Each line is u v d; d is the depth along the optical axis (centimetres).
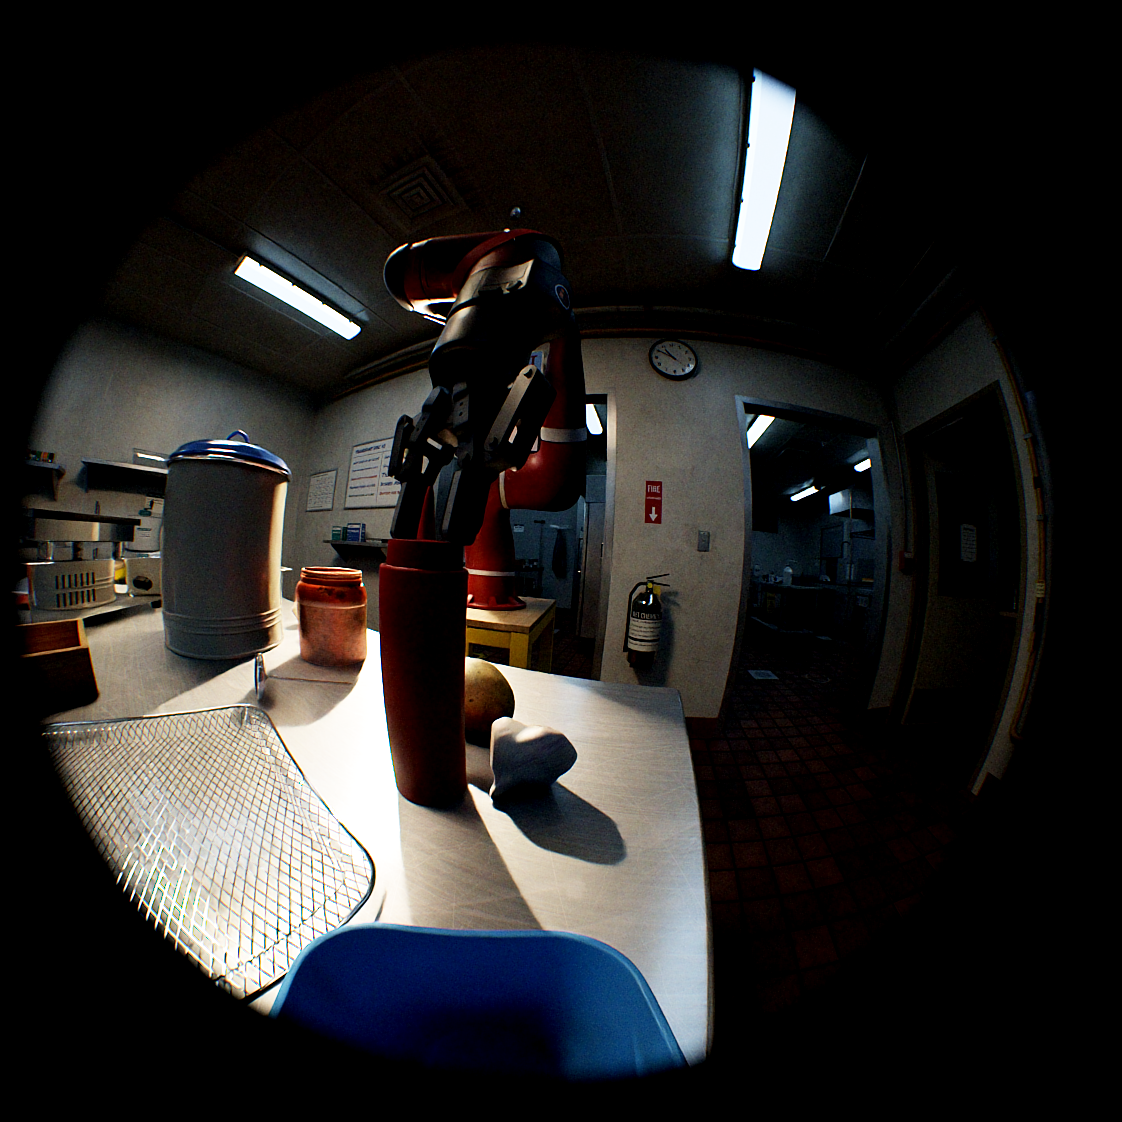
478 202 87.6
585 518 376.9
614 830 15.1
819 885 35.0
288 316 145.4
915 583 106.5
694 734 165.8
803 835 61.5
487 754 24.3
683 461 173.8
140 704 10.7
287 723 20.8
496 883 10.6
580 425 66.9
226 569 28.4
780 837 66.3
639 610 164.4
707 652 167.1
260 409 224.3
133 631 20.4
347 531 243.7
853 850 40.2
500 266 19.0
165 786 6.3
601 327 189.5
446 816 15.7
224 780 10.5
